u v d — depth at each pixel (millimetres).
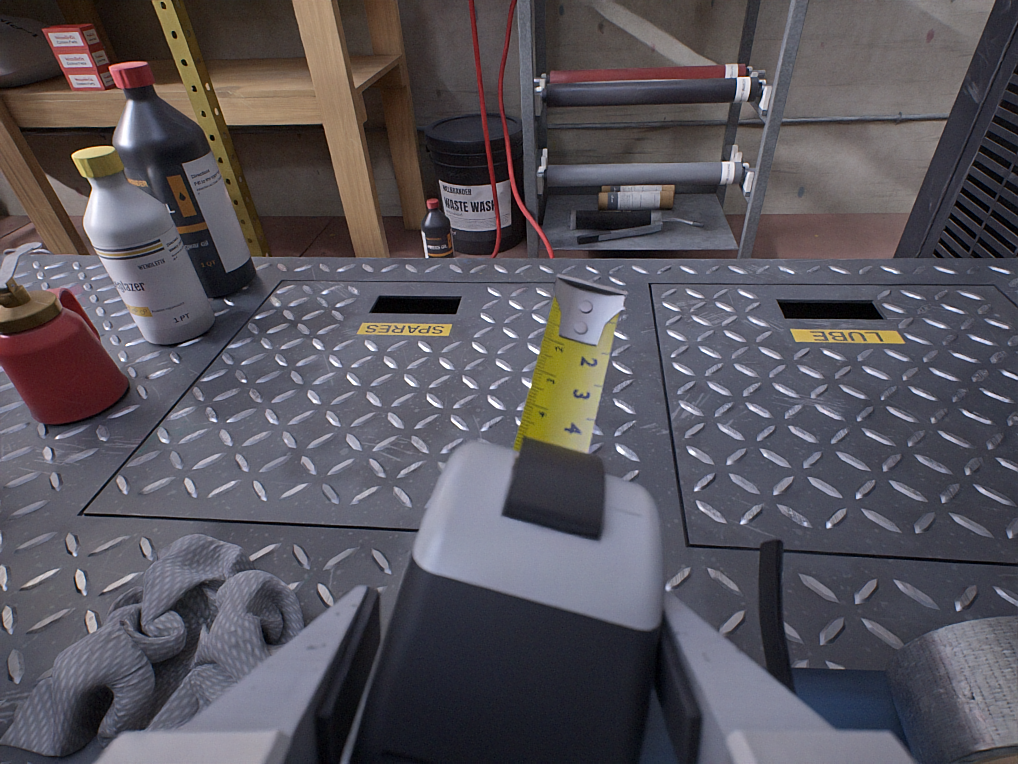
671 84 1429
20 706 335
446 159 1739
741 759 67
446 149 1716
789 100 1845
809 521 410
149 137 588
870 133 1882
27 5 1896
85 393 522
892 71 1772
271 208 2248
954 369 533
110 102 1502
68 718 286
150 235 557
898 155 1915
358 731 86
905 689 268
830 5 1686
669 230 1763
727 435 480
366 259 764
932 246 1059
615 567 94
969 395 505
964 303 617
